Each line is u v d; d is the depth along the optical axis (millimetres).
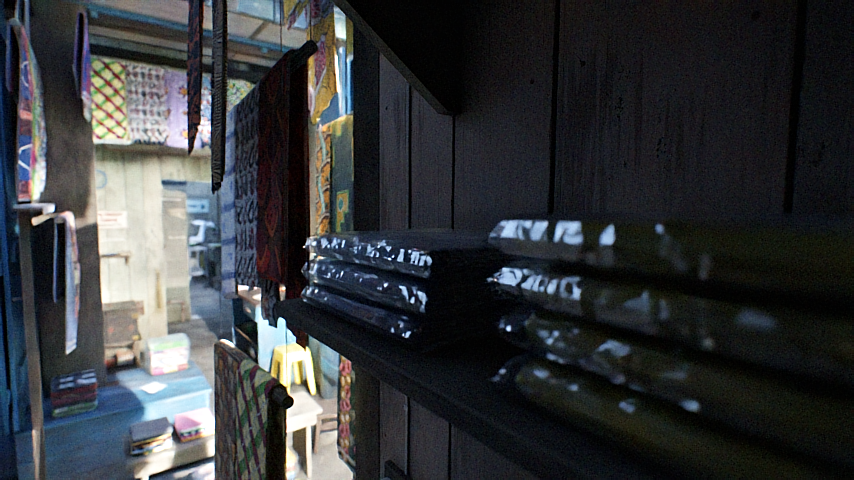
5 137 2508
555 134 514
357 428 929
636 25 427
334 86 1235
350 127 1286
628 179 440
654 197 420
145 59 4178
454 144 650
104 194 5008
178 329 6293
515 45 545
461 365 339
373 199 835
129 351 5058
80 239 2974
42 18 2783
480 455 627
